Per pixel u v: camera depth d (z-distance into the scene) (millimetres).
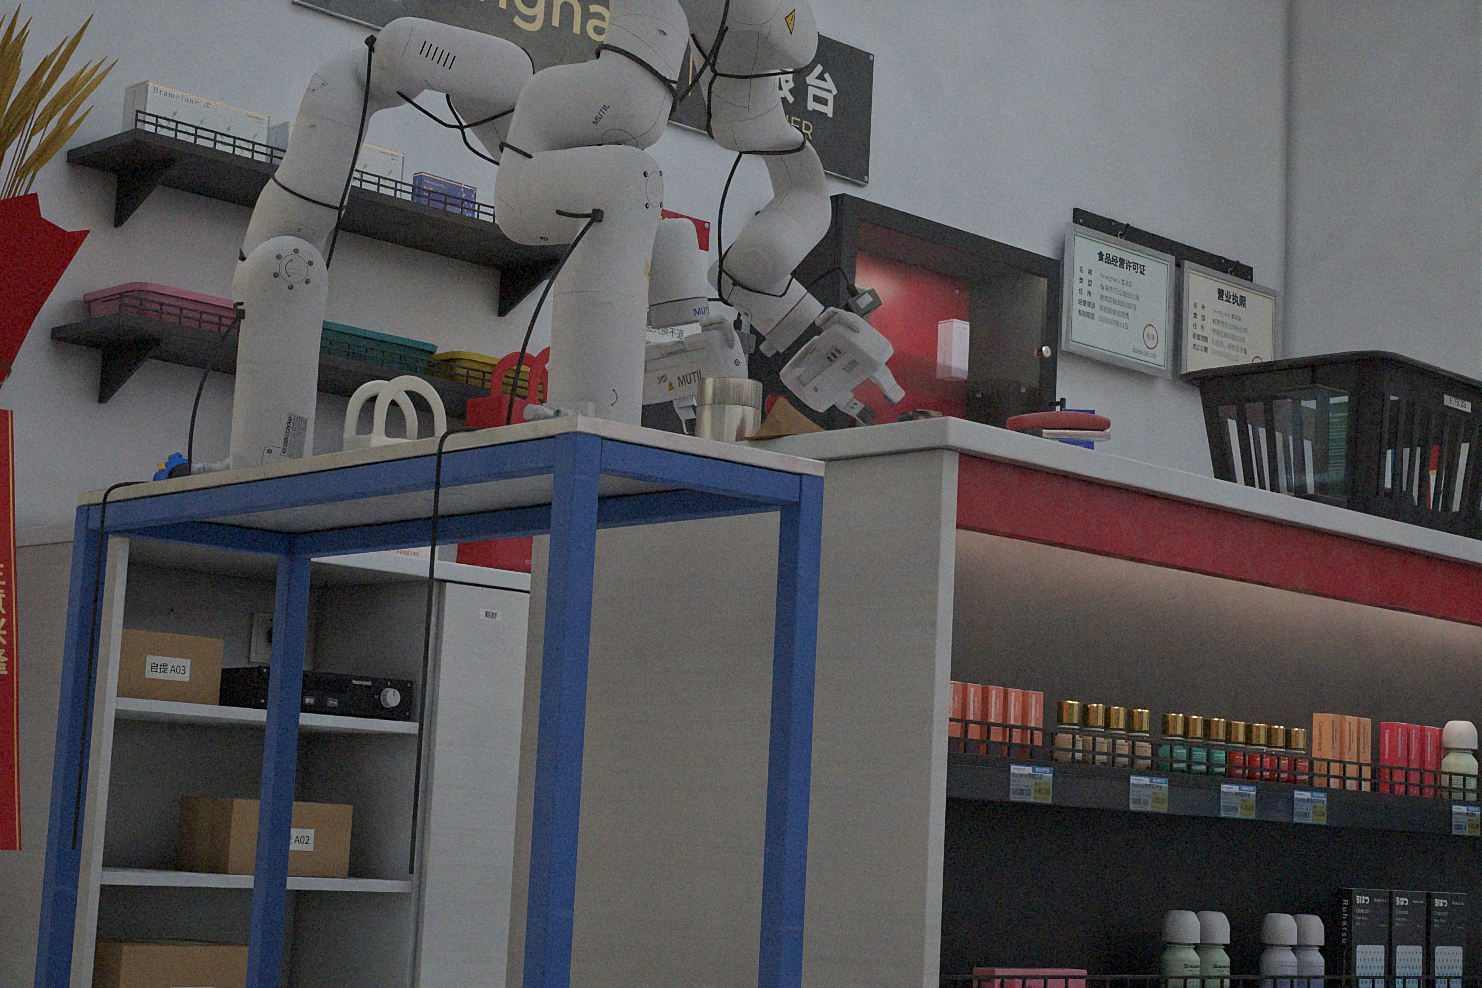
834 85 5386
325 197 2934
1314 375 3212
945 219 5637
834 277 5010
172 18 4253
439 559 4573
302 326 2901
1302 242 6558
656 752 2796
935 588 2524
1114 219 6081
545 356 4302
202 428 4239
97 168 4122
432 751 4088
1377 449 3171
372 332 4248
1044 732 2826
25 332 3576
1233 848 3066
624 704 2846
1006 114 5815
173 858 4134
